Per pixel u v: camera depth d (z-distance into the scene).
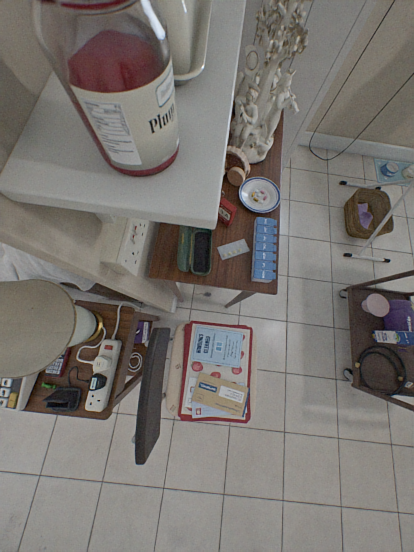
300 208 1.546
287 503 1.055
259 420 1.148
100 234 0.312
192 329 0.786
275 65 0.438
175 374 0.750
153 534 0.988
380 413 1.199
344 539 1.031
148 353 0.489
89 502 1.005
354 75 1.241
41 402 0.595
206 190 0.163
